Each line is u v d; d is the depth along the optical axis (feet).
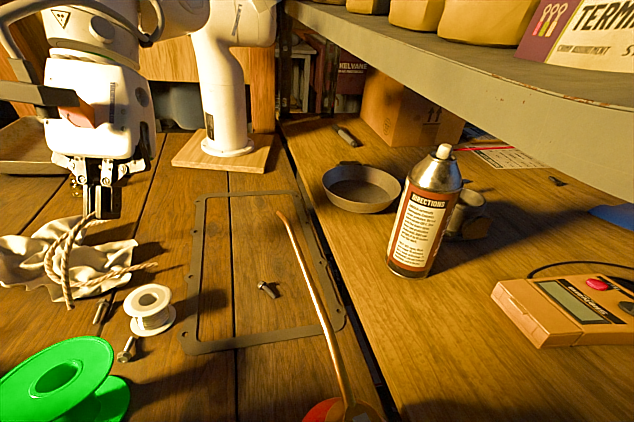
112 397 1.122
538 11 0.789
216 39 2.155
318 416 0.841
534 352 1.317
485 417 1.104
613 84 0.582
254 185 2.335
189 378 1.194
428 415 1.089
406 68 0.970
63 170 2.147
